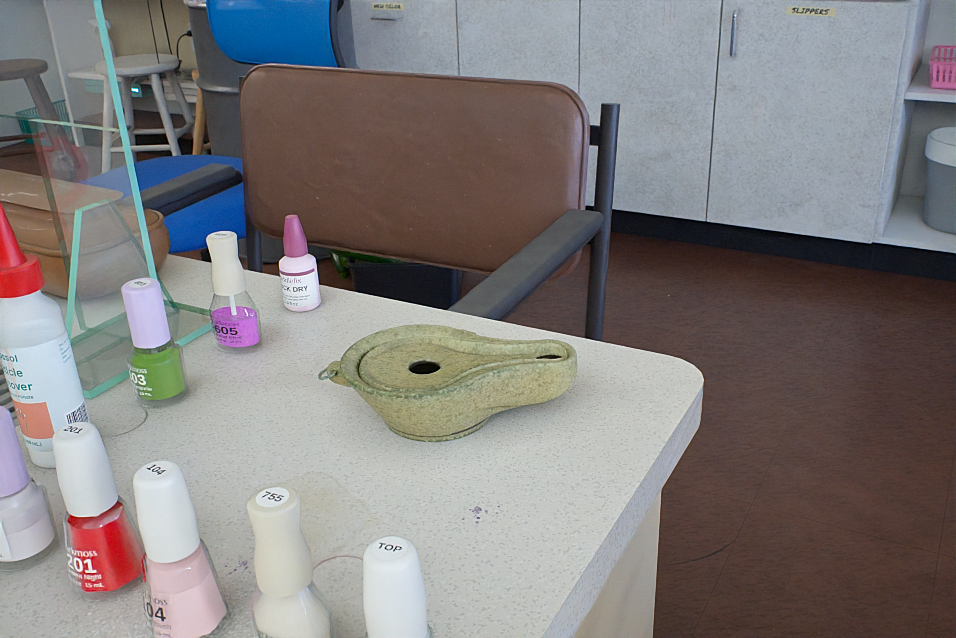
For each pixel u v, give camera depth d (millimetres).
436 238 1179
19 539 420
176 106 4085
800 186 2522
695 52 2513
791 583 1486
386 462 493
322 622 353
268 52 1759
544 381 515
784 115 2468
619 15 2572
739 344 2222
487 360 524
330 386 568
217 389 570
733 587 1482
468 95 1109
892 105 2333
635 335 2283
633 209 2786
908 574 1494
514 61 2778
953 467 1749
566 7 2635
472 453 498
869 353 2159
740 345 2217
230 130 2644
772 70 2437
